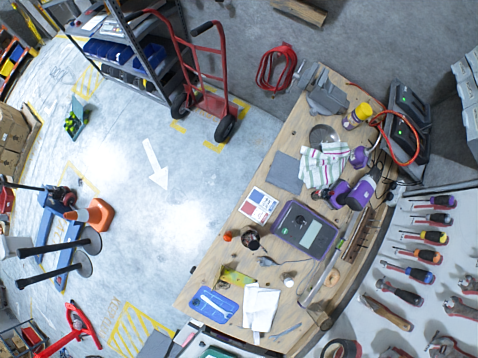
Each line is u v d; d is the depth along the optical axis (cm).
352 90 80.7
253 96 160.2
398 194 60.9
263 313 64.7
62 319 138.3
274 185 74.0
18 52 150.2
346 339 38.2
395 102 55.5
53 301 142.0
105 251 155.4
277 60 103.5
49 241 154.5
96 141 170.7
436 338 13.0
